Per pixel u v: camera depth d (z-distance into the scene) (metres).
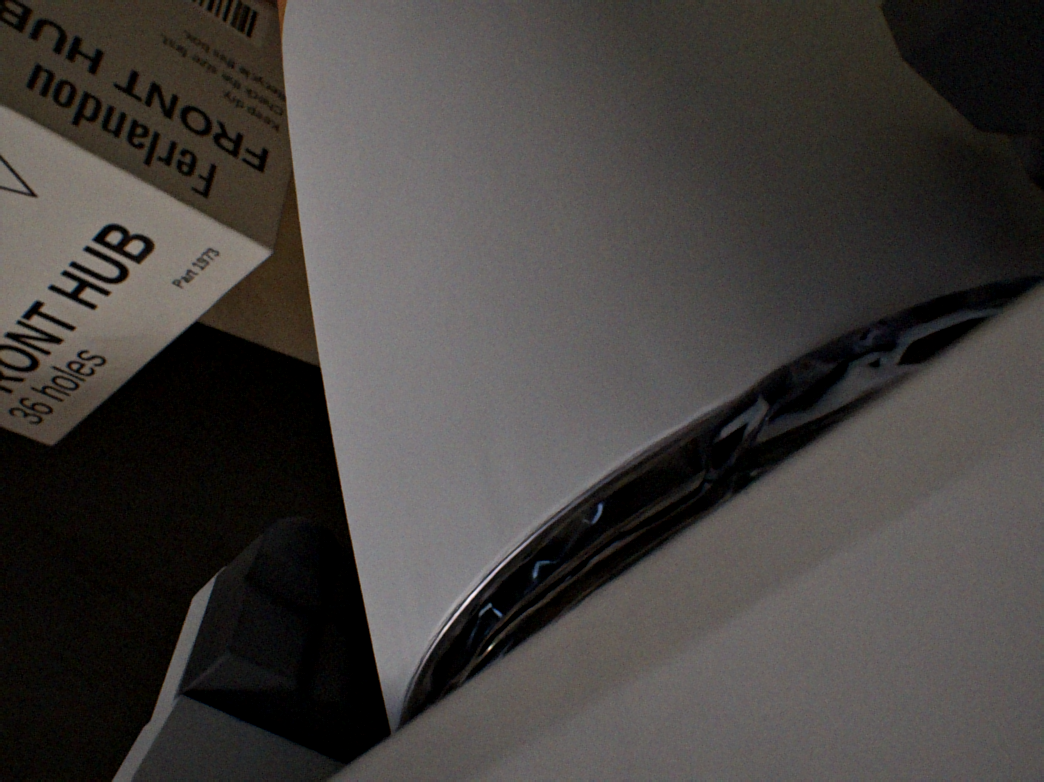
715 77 0.084
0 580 0.427
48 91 0.268
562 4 0.096
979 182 0.075
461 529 0.078
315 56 0.124
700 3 0.091
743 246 0.074
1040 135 0.063
